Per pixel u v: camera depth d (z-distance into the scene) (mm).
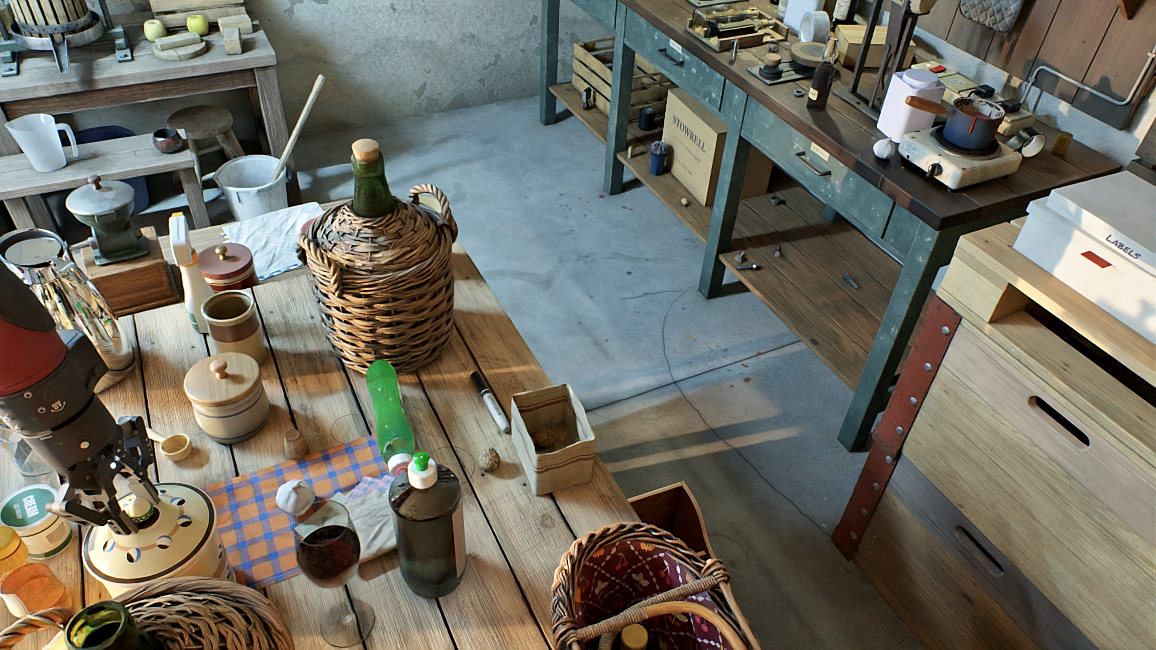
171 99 3329
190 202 2831
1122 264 1352
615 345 2734
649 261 3097
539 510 1183
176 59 2768
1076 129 2177
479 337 1454
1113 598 1467
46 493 1071
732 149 2559
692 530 1868
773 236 2911
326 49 3483
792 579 2101
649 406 2532
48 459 835
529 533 1153
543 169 3562
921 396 1755
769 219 2992
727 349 2747
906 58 2434
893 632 2006
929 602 1919
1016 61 2237
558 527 1163
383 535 1120
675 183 3147
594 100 3576
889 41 2125
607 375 2625
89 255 1547
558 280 2981
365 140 1196
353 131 3726
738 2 2816
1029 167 2045
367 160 1185
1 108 2593
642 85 3404
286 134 3056
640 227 3265
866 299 2665
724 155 2606
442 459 1244
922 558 1900
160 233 3071
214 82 2851
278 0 3281
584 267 3048
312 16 3376
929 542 1864
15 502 1059
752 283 2699
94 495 885
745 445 2432
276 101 2965
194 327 1416
